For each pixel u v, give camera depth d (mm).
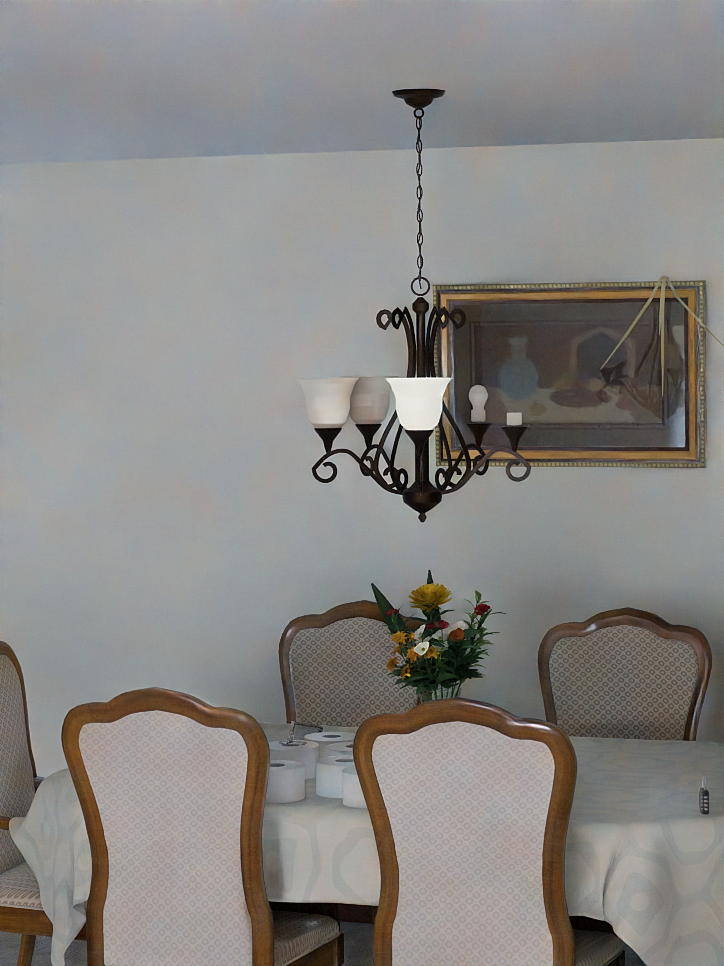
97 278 7620
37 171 7662
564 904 5007
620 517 7137
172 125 6398
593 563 7172
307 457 7435
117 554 7657
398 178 7288
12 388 7737
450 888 5074
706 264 7010
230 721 5097
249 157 7434
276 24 4392
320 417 5530
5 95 5581
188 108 5941
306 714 6783
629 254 7080
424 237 7273
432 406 5357
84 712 5201
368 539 7389
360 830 5286
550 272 7158
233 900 5217
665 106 6009
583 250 7122
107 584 7675
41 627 7758
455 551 7304
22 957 6396
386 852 5096
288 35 4552
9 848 6161
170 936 5273
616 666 6507
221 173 7466
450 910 5082
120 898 5303
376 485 7370
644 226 7060
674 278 7042
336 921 5610
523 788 4963
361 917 7461
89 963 5335
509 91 5615
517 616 7256
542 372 7165
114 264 7599
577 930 5438
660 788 5593
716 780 5686
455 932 5084
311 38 4600
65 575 7719
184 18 4297
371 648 6753
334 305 7377
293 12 4235
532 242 7169
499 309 7187
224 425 7515
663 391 7056
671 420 7057
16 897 5914
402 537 7354
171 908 5265
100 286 7618
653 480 7099
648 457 7064
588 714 6506
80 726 5222
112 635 7680
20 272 7703
